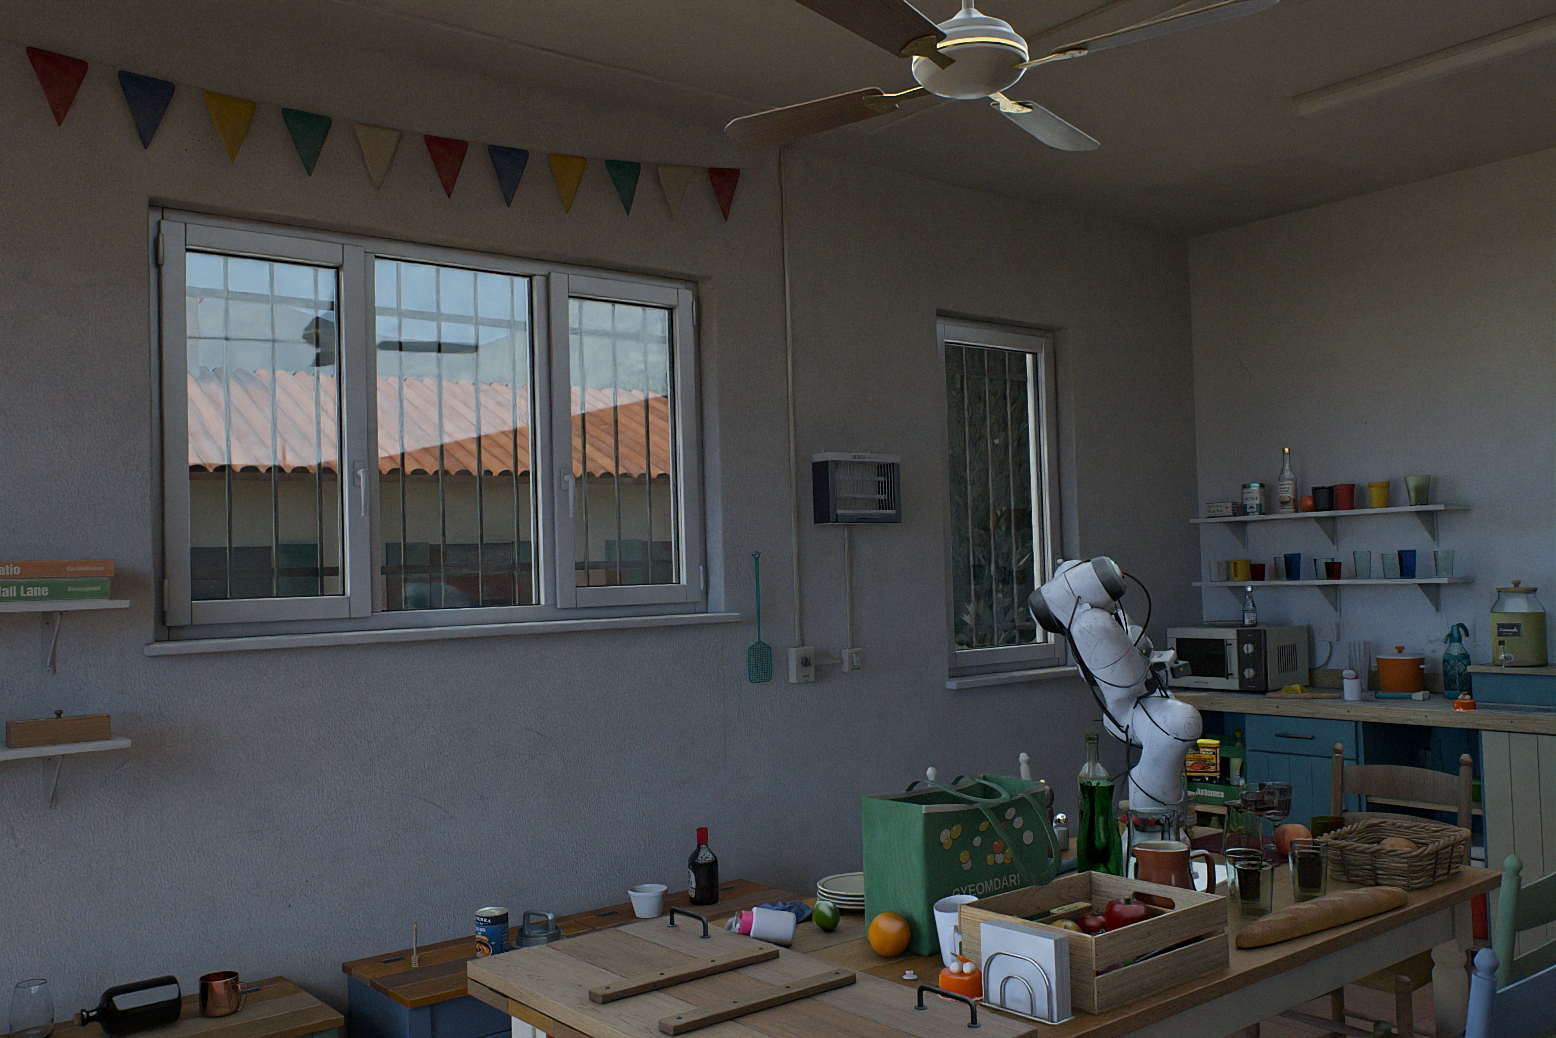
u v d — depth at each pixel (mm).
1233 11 2475
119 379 3283
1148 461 5919
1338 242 5619
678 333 4429
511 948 3624
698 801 4313
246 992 3133
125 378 3291
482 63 3848
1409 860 2743
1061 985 2030
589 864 4050
